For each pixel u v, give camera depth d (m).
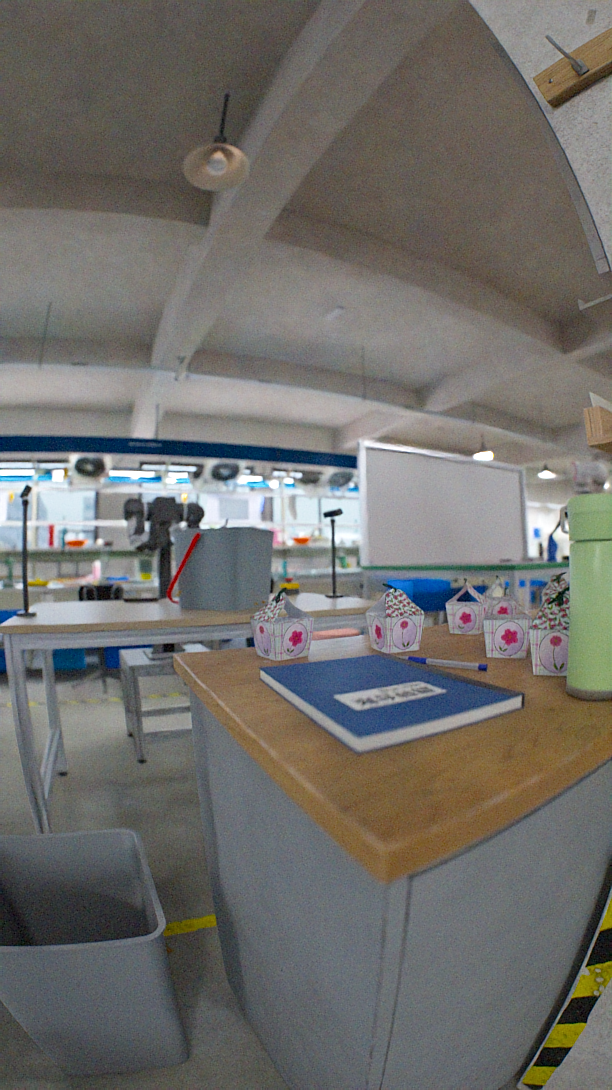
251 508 4.836
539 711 0.385
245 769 0.447
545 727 0.343
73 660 3.610
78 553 4.023
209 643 4.241
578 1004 0.319
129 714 2.156
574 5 0.215
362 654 0.713
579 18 0.225
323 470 9.107
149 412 5.690
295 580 4.267
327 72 1.172
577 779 0.288
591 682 0.392
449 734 0.355
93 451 3.541
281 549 4.992
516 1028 0.321
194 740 0.684
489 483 3.758
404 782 0.276
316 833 0.302
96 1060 0.370
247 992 0.544
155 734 1.905
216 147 1.626
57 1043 0.346
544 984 0.334
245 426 8.368
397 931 0.224
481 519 3.692
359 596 9.426
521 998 0.312
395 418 7.329
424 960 0.237
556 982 0.350
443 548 3.475
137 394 6.375
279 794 0.364
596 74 0.255
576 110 0.313
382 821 0.229
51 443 3.372
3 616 5.934
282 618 0.735
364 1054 0.225
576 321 4.145
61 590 3.320
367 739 0.334
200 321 3.462
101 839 0.676
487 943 0.269
